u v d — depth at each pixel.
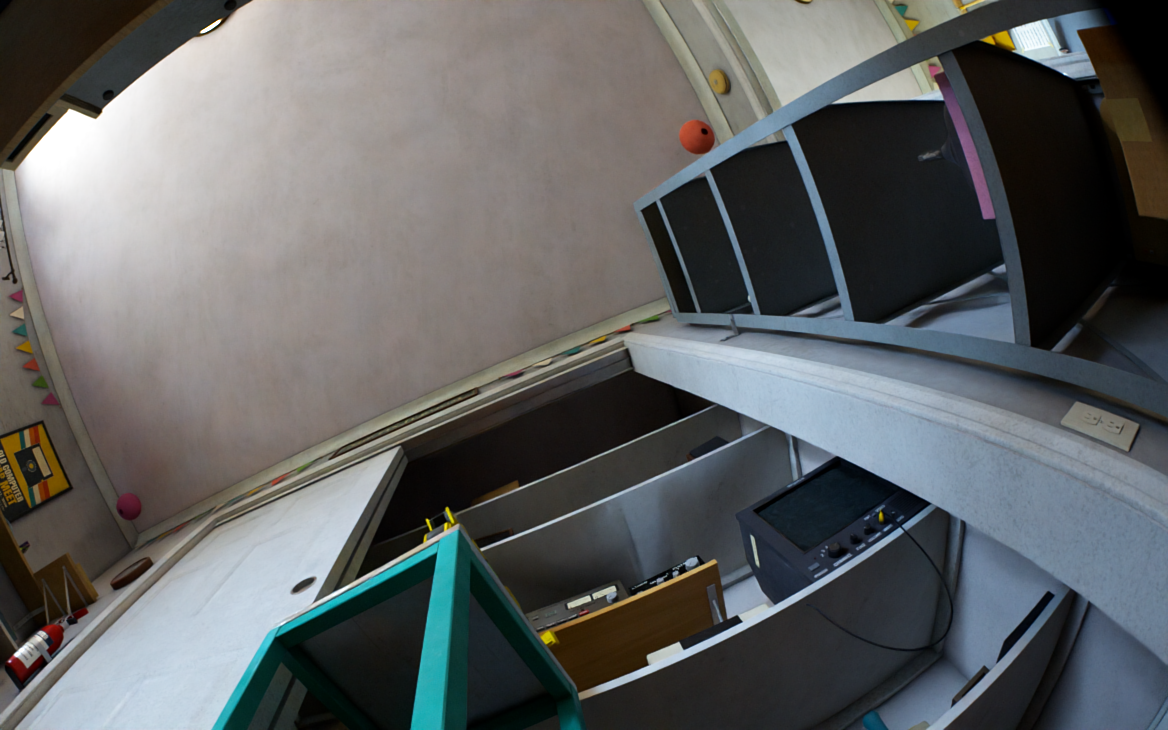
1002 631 0.478
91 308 2.069
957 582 0.629
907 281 0.676
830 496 0.853
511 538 1.356
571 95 1.836
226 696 0.579
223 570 1.221
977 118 0.226
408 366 2.209
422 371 2.216
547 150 1.923
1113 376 0.156
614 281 2.100
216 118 1.814
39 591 1.460
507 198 1.992
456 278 2.097
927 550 0.644
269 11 1.631
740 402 0.978
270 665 0.520
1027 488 0.256
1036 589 0.386
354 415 2.271
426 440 1.861
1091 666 0.210
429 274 2.090
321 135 1.881
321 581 0.865
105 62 0.475
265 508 1.821
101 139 1.774
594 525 1.341
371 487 1.392
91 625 1.108
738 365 0.930
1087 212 0.233
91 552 2.078
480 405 1.828
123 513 2.174
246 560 1.228
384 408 2.263
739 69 1.447
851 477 0.866
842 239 0.662
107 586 1.667
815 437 0.711
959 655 0.621
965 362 0.460
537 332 2.168
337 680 0.613
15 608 1.427
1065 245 0.267
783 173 0.932
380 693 0.619
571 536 1.350
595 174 1.954
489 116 1.873
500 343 2.182
